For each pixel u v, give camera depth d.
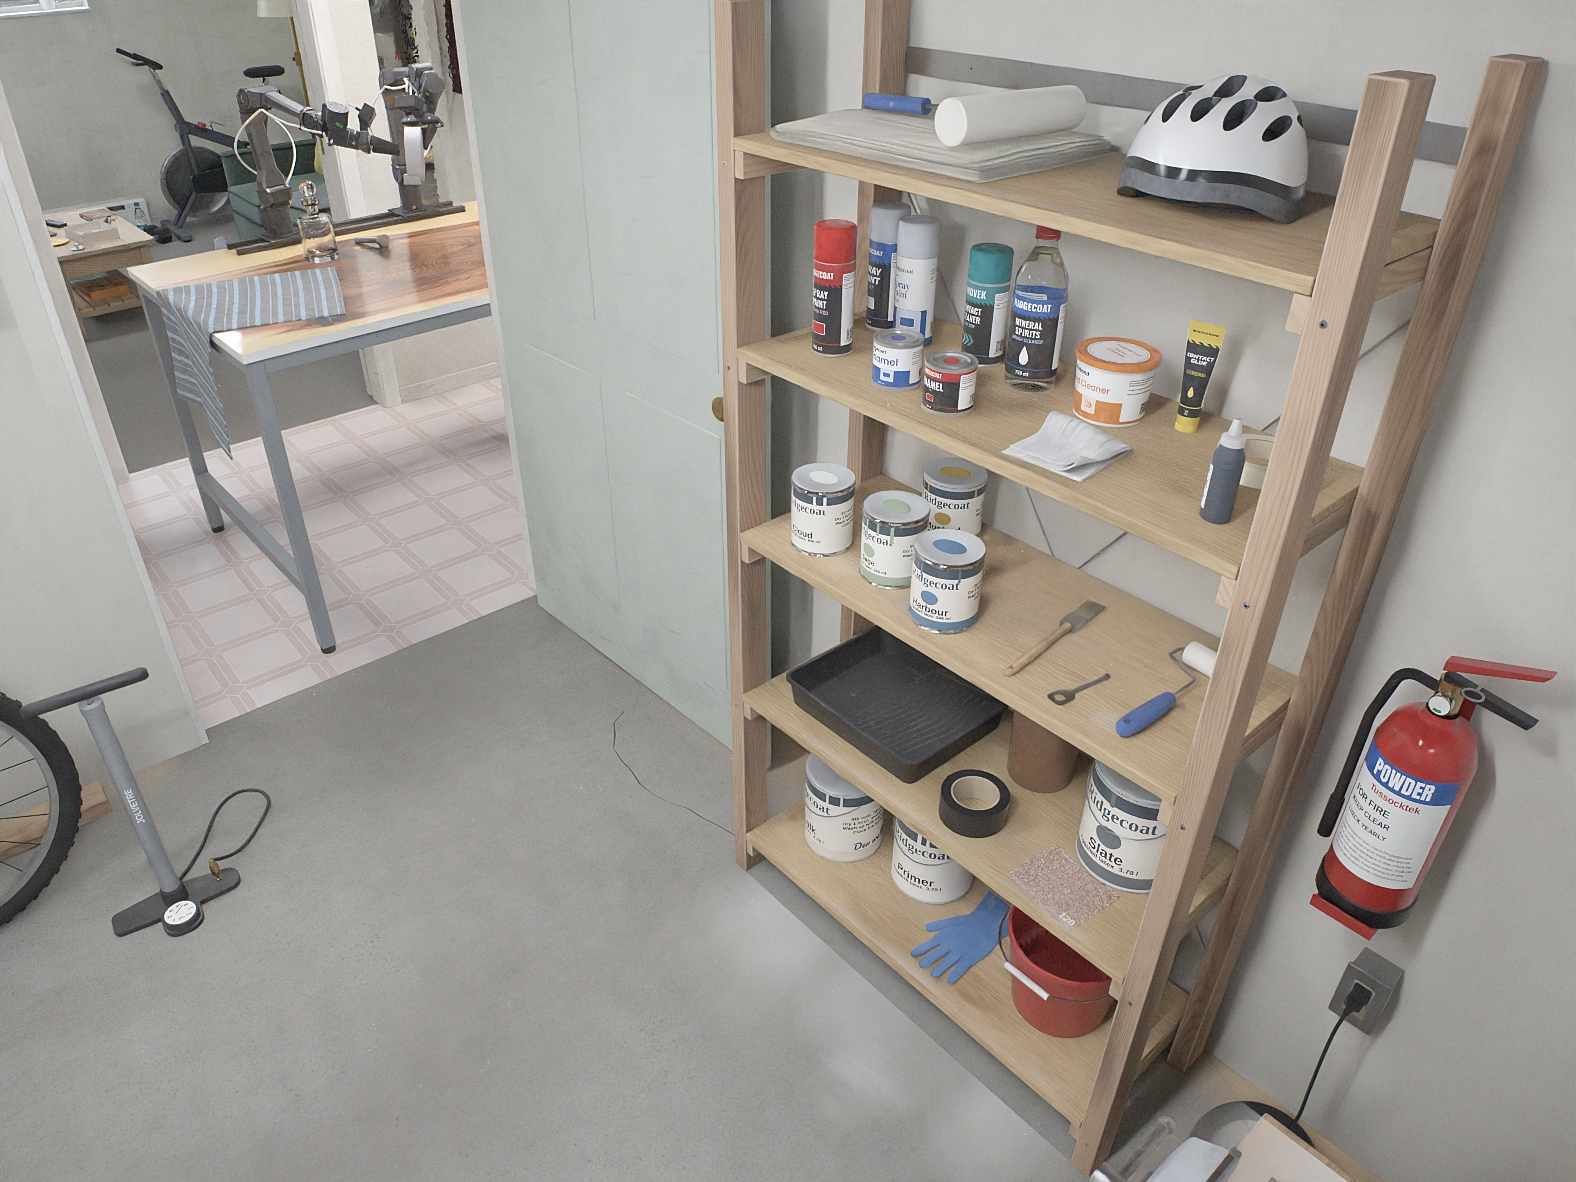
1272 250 1.076
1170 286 1.516
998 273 1.580
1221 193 1.115
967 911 2.130
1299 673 1.492
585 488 2.736
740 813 2.286
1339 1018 1.736
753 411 1.806
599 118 2.140
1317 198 1.278
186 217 6.765
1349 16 1.216
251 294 2.898
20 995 2.063
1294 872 1.706
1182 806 1.351
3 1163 1.776
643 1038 2.020
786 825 2.325
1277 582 1.161
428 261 3.168
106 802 2.474
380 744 2.713
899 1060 1.985
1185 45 1.375
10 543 2.214
